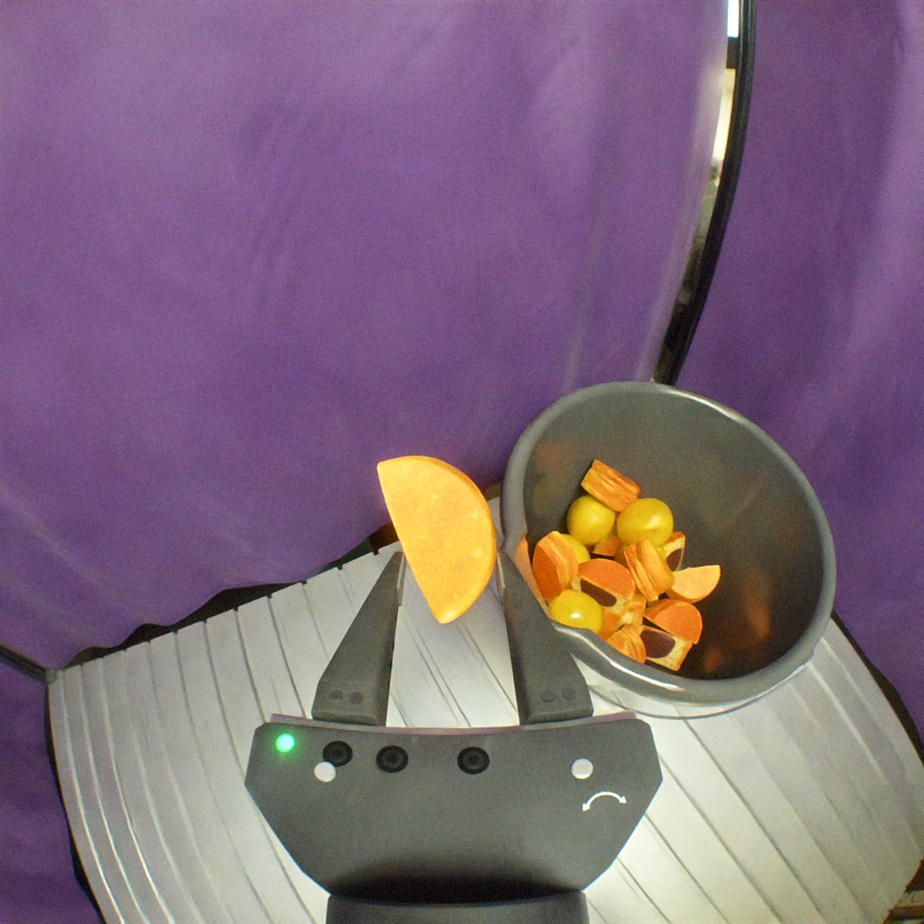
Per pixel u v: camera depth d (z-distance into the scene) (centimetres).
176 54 10.1
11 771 14.6
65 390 21.8
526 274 38.5
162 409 27.5
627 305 47.8
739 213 38.8
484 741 8.8
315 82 17.6
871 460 33.7
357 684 10.6
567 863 5.5
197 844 24.5
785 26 13.5
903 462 28.2
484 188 28.6
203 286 23.0
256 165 19.6
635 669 21.4
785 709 34.5
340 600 49.7
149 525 35.6
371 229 28.4
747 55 20.4
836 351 34.4
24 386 18.3
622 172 33.5
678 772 32.3
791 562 30.4
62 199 12.6
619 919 19.8
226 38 11.3
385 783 7.5
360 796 7.1
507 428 54.8
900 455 28.6
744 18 16.2
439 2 14.8
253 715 38.0
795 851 19.1
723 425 39.4
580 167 30.1
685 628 39.7
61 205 12.8
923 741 19.6
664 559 43.7
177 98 12.7
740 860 21.5
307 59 15.9
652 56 22.7
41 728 26.7
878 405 31.3
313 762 7.8
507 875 5.3
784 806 24.8
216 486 35.3
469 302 36.3
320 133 20.9
